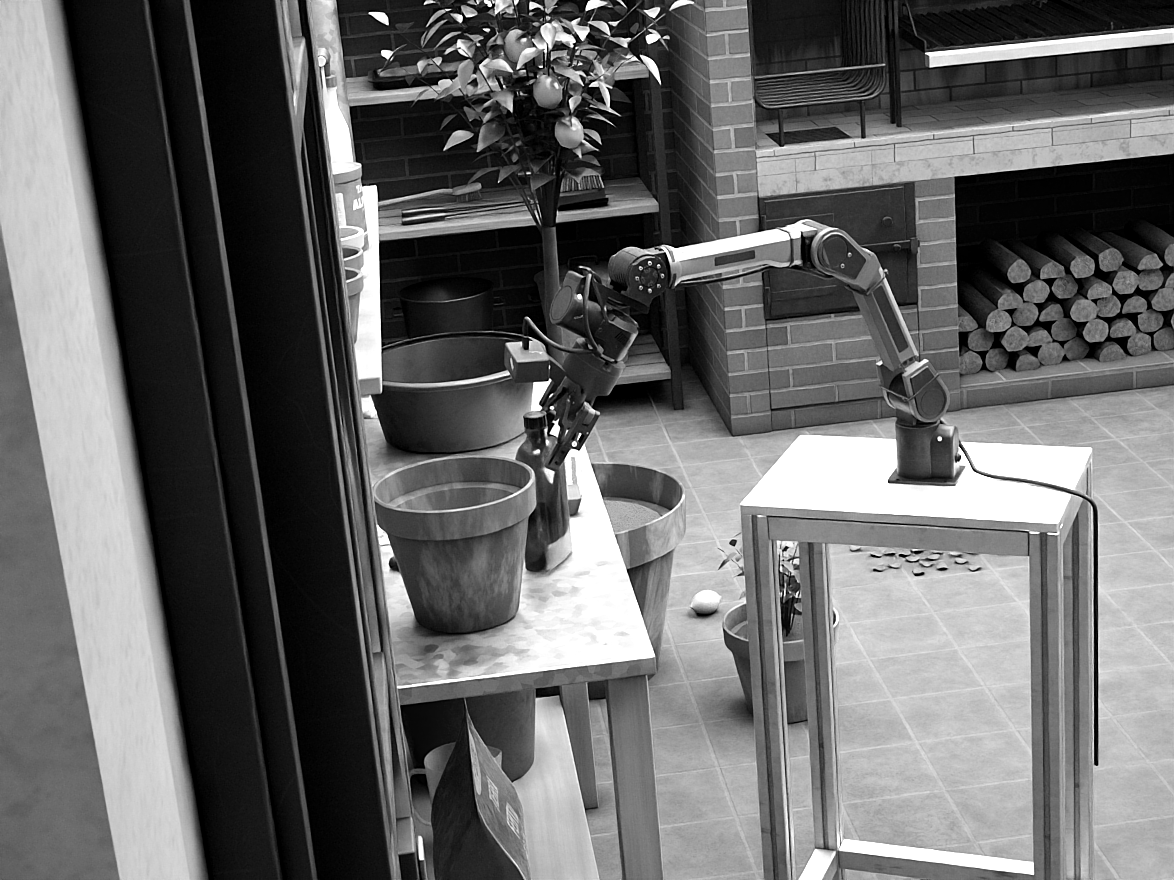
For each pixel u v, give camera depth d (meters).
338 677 0.865
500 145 3.974
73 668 0.588
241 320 0.811
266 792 0.796
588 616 2.530
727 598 4.675
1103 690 4.063
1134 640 4.275
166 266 0.724
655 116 5.805
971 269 6.198
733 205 5.591
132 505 0.717
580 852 3.185
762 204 5.593
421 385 3.126
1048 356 5.972
